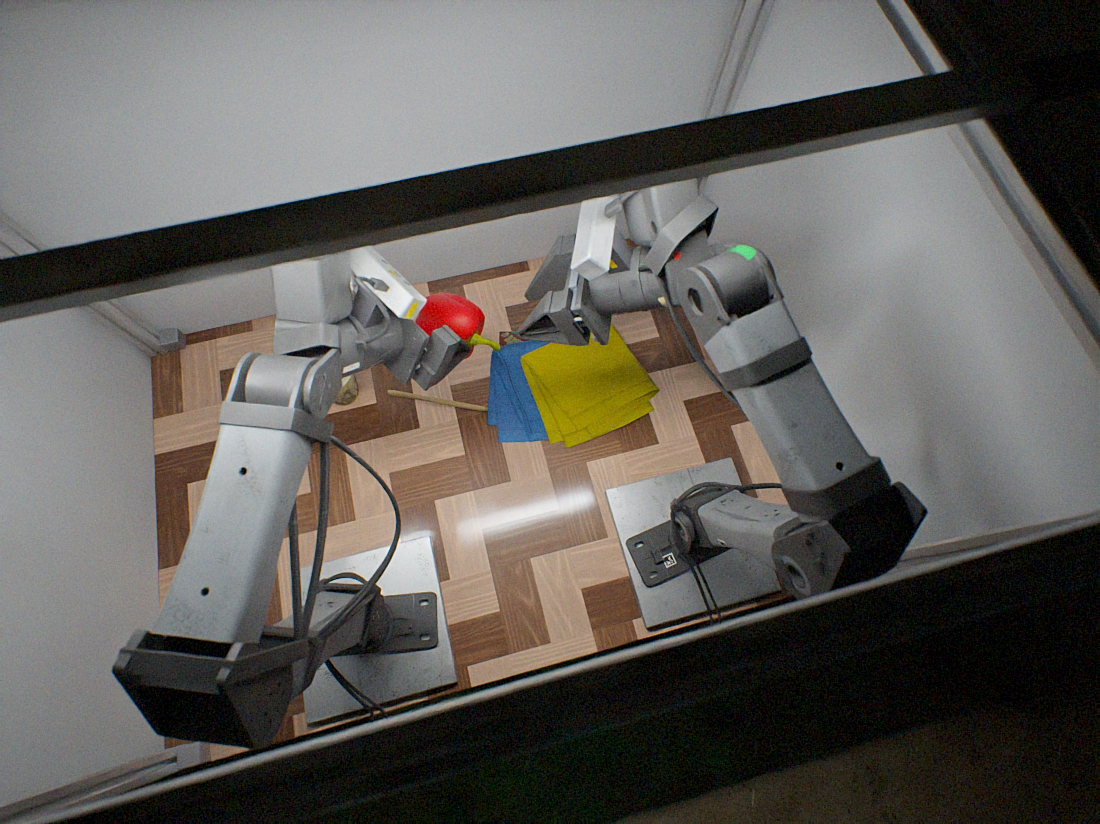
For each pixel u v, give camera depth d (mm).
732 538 639
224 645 415
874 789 1481
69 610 685
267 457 453
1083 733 1529
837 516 433
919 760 1504
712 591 851
